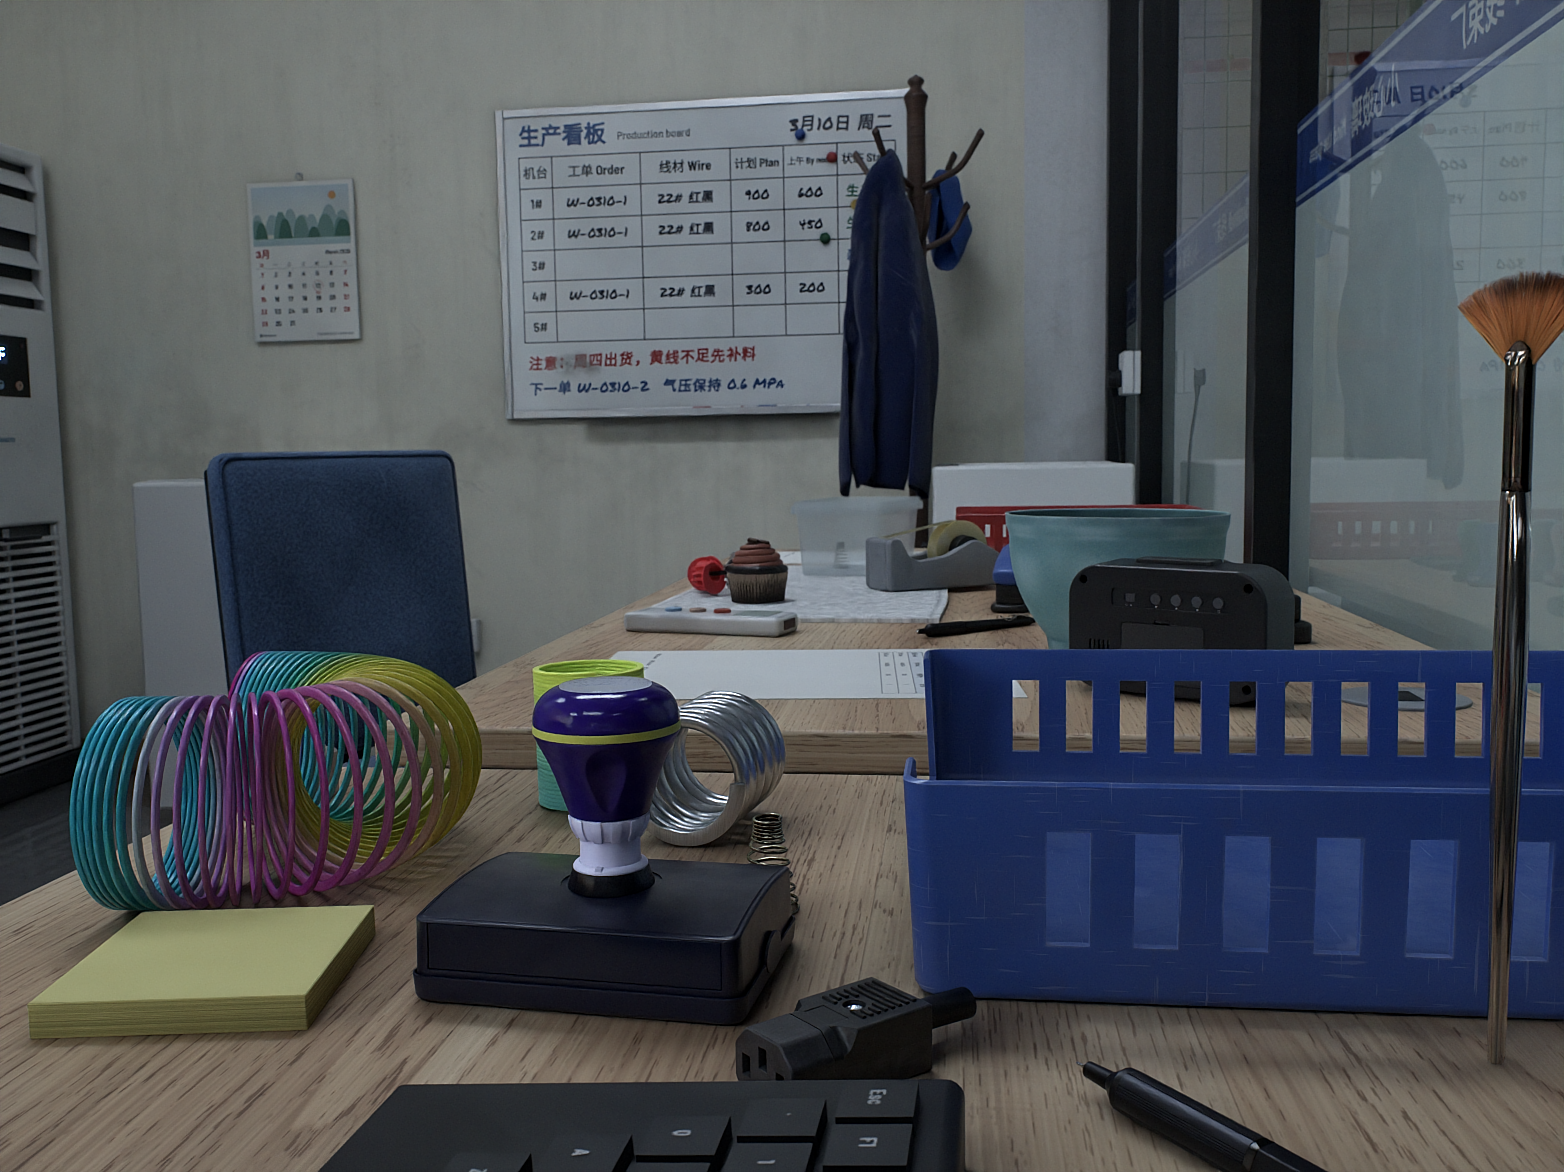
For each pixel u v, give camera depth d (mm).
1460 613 1127
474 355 3656
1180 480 2489
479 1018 386
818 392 3527
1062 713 625
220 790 519
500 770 688
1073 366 3447
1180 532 937
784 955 430
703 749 781
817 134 3464
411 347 3678
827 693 884
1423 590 1216
